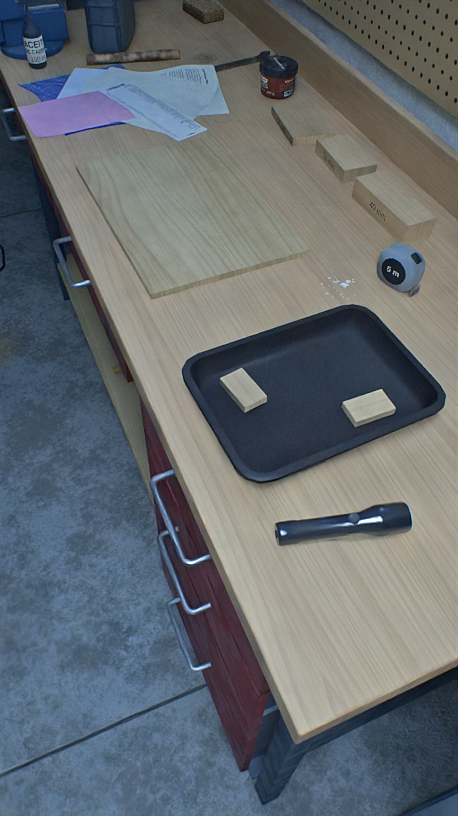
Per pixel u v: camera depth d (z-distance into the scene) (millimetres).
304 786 1335
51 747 1368
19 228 2540
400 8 1088
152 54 1462
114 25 1429
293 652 628
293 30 1414
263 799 1255
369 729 1408
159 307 943
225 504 733
